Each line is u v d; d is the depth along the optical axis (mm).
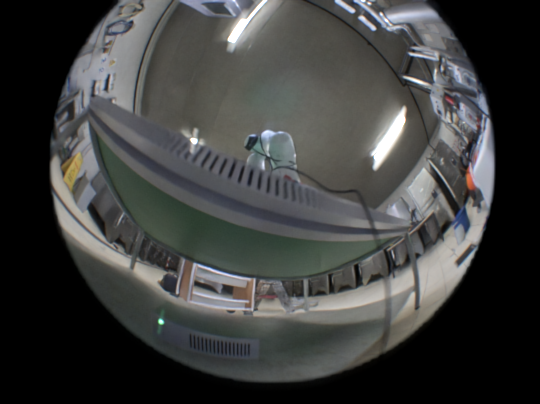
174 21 862
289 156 548
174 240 457
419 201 1616
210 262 658
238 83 2053
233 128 2563
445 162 925
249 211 178
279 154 535
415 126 2108
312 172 3139
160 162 139
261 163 842
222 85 2058
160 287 593
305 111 2336
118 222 808
